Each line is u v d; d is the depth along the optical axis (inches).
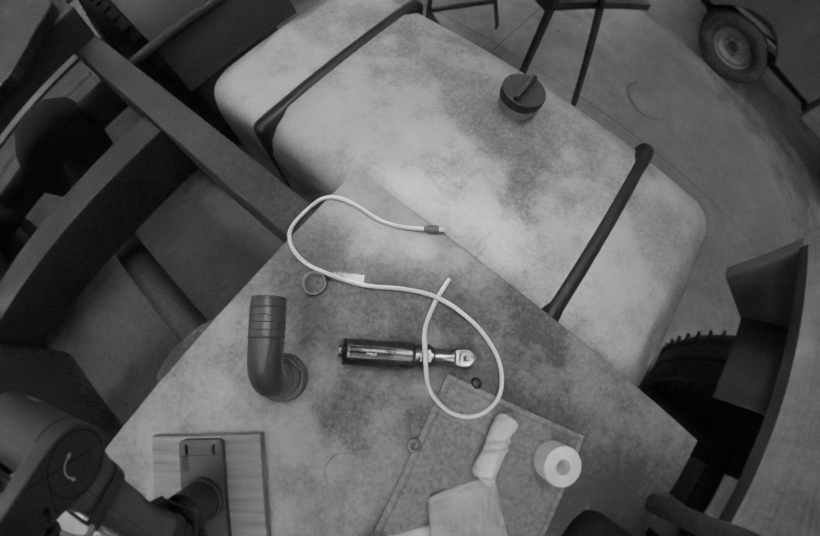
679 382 39.13
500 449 17.62
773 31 52.07
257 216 29.25
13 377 22.52
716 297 62.21
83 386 37.82
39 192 46.96
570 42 80.82
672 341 47.39
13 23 22.19
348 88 27.83
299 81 28.02
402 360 18.72
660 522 18.17
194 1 37.38
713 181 70.31
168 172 31.30
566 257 24.00
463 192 25.25
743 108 79.52
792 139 79.83
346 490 18.32
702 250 65.09
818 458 10.13
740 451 41.18
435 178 25.53
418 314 21.15
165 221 64.68
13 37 21.30
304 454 18.82
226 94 28.55
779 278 23.83
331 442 19.04
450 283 21.72
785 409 14.29
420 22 30.44
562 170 26.01
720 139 74.41
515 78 26.04
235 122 30.12
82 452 7.21
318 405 19.59
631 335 22.50
